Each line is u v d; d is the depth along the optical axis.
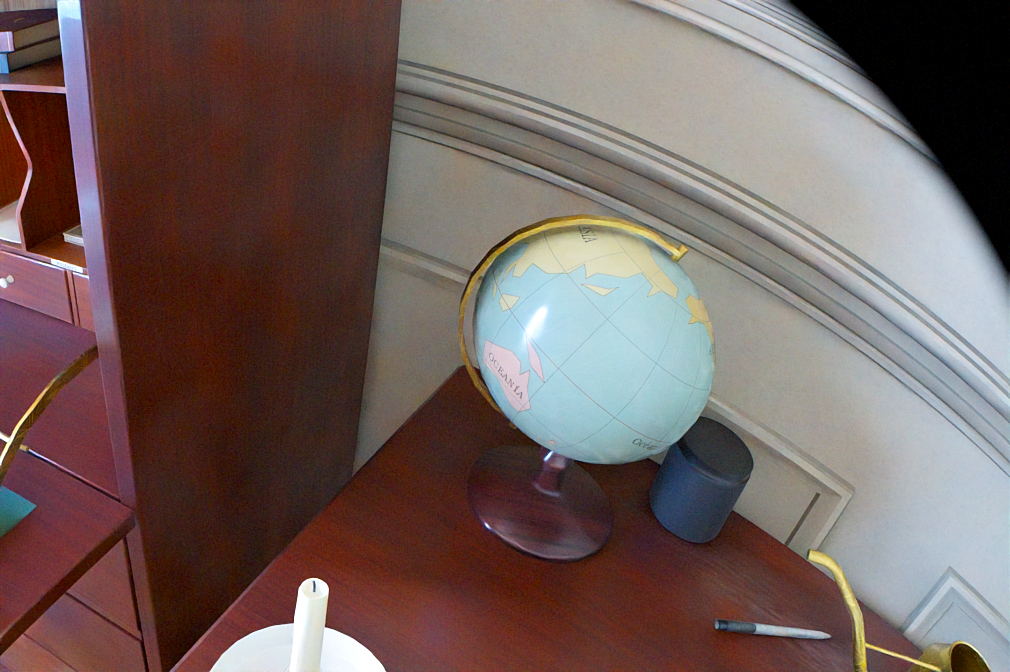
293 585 0.682
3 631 0.643
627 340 0.471
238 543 0.927
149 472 0.692
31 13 0.677
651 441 0.529
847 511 0.675
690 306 0.469
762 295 0.589
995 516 0.510
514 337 0.523
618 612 0.668
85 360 0.581
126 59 0.382
